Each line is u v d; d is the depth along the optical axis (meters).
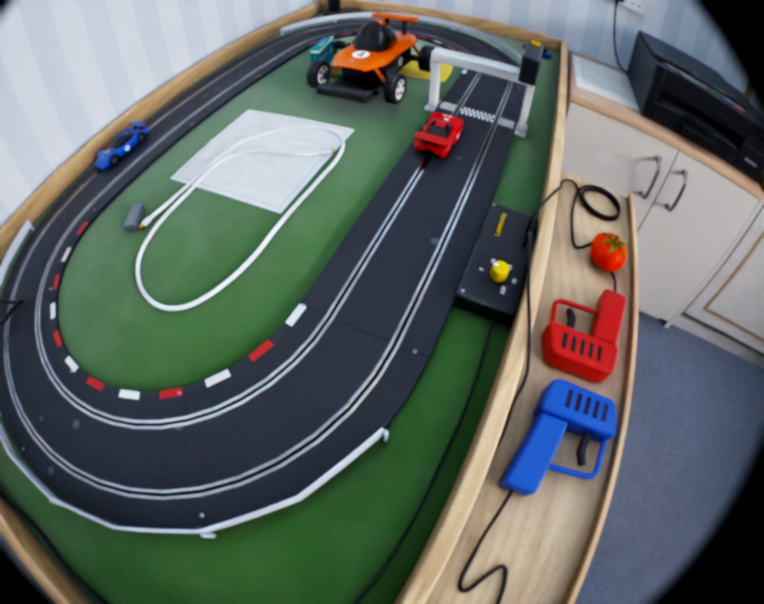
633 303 0.445
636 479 0.874
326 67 0.733
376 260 0.488
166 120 0.753
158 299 0.476
